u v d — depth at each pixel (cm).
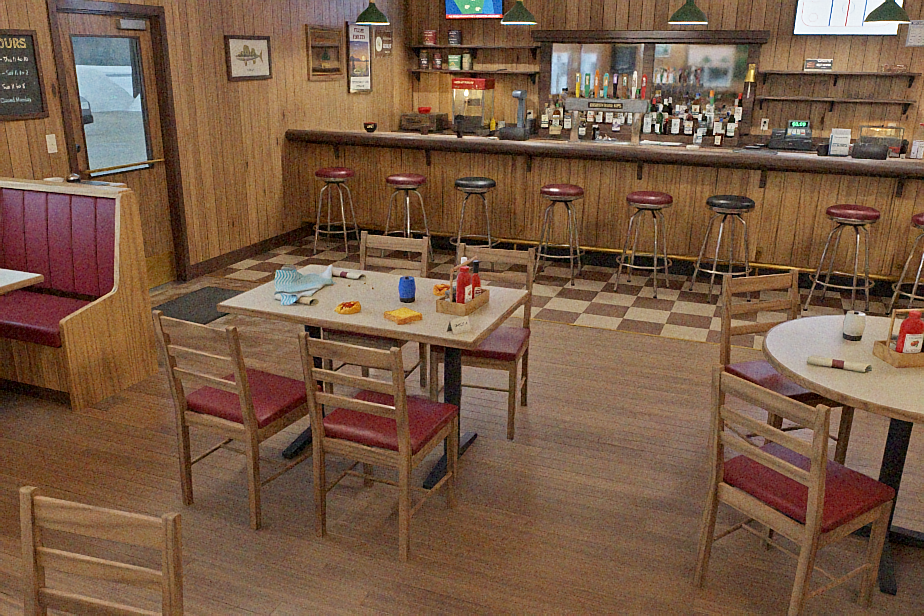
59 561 176.9
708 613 267.3
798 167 589.6
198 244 652.1
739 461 273.3
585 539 307.3
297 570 287.1
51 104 504.0
